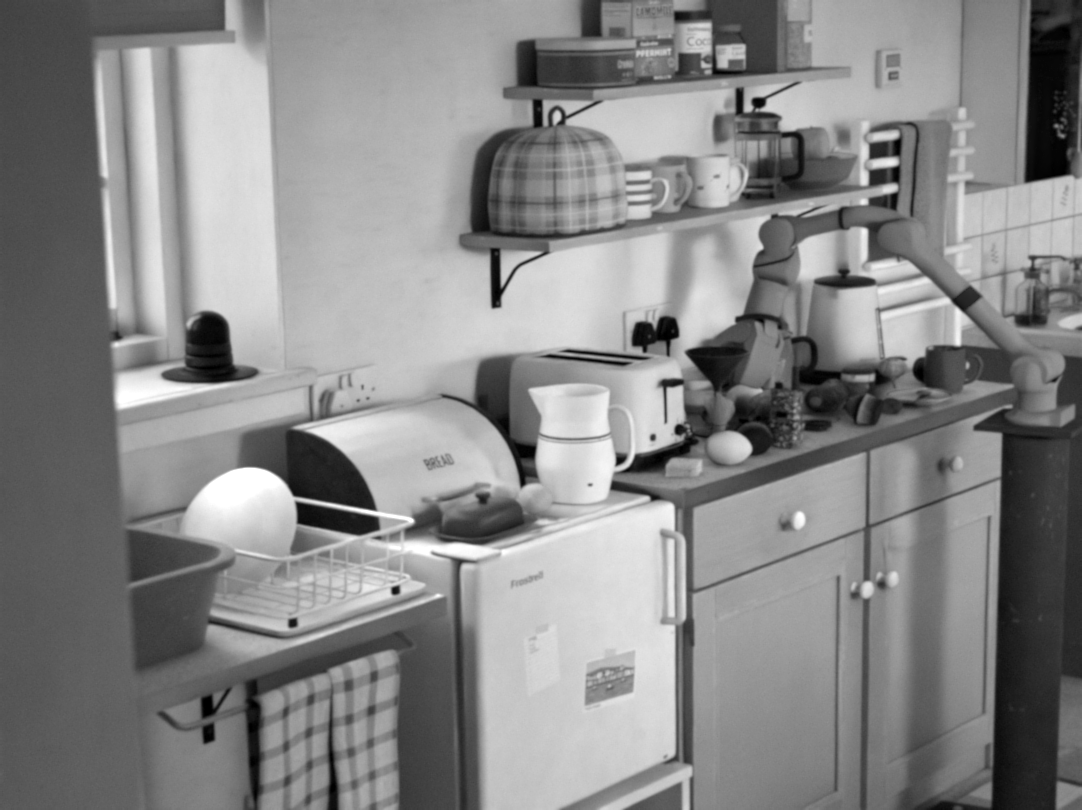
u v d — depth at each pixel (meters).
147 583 2.978
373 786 3.229
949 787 4.672
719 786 3.960
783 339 4.486
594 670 3.614
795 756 4.141
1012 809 4.196
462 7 3.912
